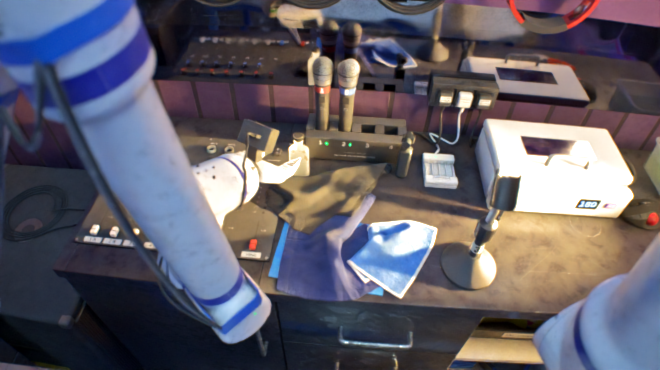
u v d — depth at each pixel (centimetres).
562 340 54.7
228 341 66.2
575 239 95.4
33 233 118.4
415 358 107.4
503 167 95.6
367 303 85.1
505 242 94.8
